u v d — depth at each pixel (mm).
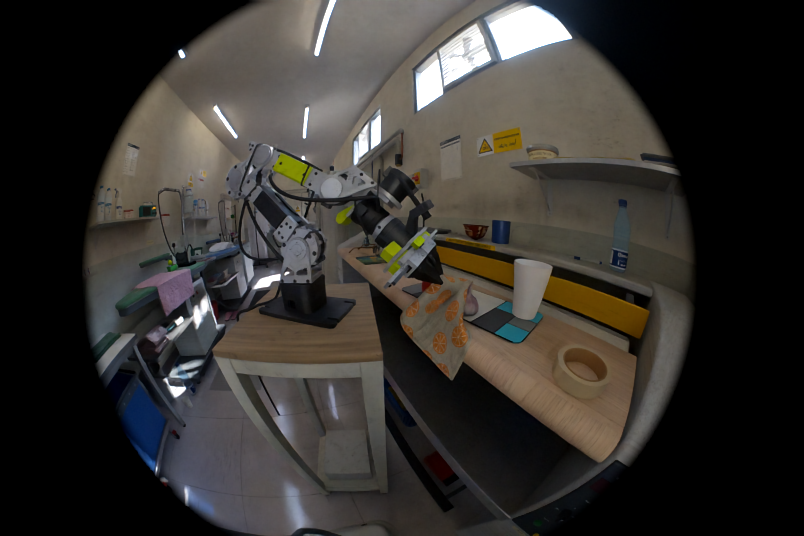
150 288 656
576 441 99
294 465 388
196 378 982
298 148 3737
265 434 327
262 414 318
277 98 1656
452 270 776
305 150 3949
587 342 237
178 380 885
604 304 262
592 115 294
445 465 710
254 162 311
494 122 751
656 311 127
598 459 58
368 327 373
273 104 1770
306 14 440
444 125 1093
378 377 309
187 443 464
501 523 147
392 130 1758
